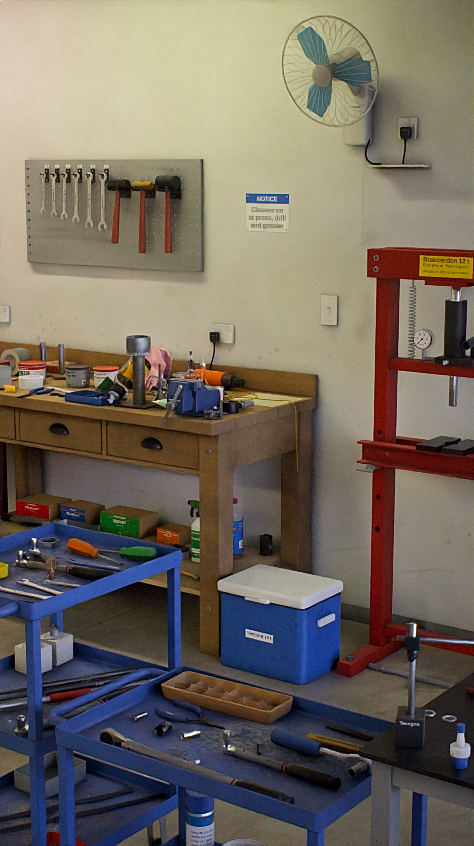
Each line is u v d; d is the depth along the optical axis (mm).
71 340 6126
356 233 5167
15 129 6127
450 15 4803
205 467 4945
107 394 5295
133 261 5813
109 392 5282
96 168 5854
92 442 5269
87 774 3632
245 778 2669
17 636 5274
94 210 5898
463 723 2345
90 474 6187
